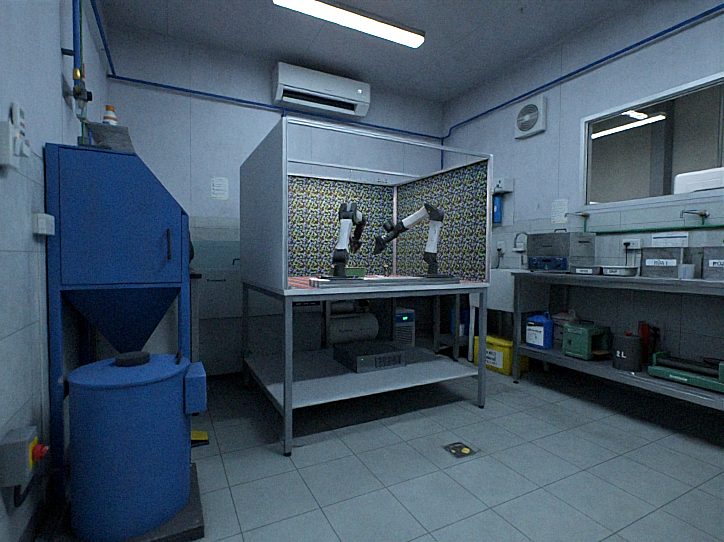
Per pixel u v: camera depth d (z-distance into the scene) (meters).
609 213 2.929
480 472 1.731
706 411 2.410
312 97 3.764
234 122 3.561
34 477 1.235
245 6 2.873
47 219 1.352
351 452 1.900
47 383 1.461
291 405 1.856
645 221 2.709
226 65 3.511
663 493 1.585
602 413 2.401
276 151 1.879
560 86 3.285
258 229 2.250
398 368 2.562
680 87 2.516
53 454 1.482
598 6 2.846
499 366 3.226
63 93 1.731
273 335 3.182
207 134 3.457
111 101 3.115
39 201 1.392
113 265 1.549
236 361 3.051
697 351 2.450
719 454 1.905
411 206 3.201
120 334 1.730
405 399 2.615
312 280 2.020
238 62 3.559
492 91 3.969
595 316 3.032
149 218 1.602
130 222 1.571
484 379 2.461
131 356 1.373
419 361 2.738
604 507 1.493
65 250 1.475
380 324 4.122
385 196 3.371
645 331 2.481
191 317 2.295
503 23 3.060
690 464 1.811
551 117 3.364
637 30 2.746
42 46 1.455
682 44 2.508
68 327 1.778
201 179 3.447
